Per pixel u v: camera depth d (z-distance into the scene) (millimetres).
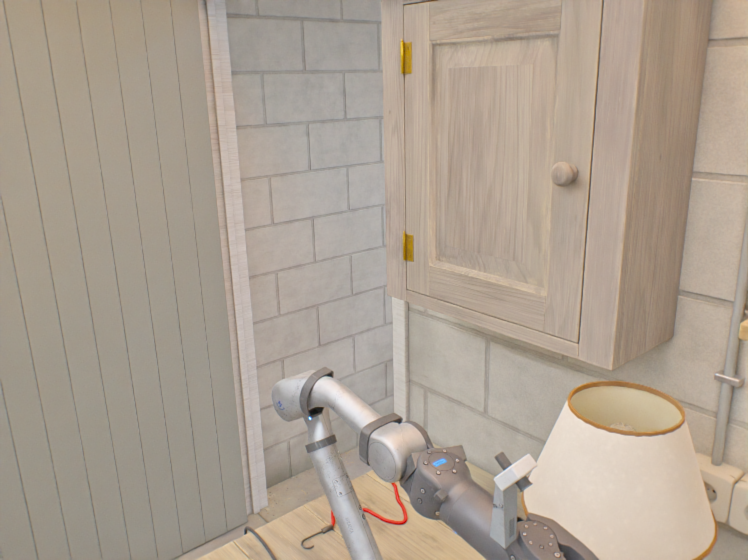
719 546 1150
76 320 2094
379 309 3184
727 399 1064
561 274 1041
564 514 923
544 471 977
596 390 1037
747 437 1073
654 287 1044
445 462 838
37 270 1987
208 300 2389
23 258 1954
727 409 1070
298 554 1298
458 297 1229
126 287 2179
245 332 2576
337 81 2747
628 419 1063
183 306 2329
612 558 881
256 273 2681
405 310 1654
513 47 1029
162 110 2135
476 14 1062
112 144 2054
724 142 1005
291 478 3029
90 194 2042
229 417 2556
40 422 2087
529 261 1088
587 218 987
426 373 1658
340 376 3106
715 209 1035
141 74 2068
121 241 2136
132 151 2099
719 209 1030
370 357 3211
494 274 1159
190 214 2274
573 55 946
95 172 2038
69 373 2115
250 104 2505
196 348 2398
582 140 964
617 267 963
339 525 1012
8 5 1798
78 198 2021
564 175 962
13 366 1999
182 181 2230
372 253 3077
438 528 1362
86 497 2240
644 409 1034
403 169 1270
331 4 2649
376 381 3274
